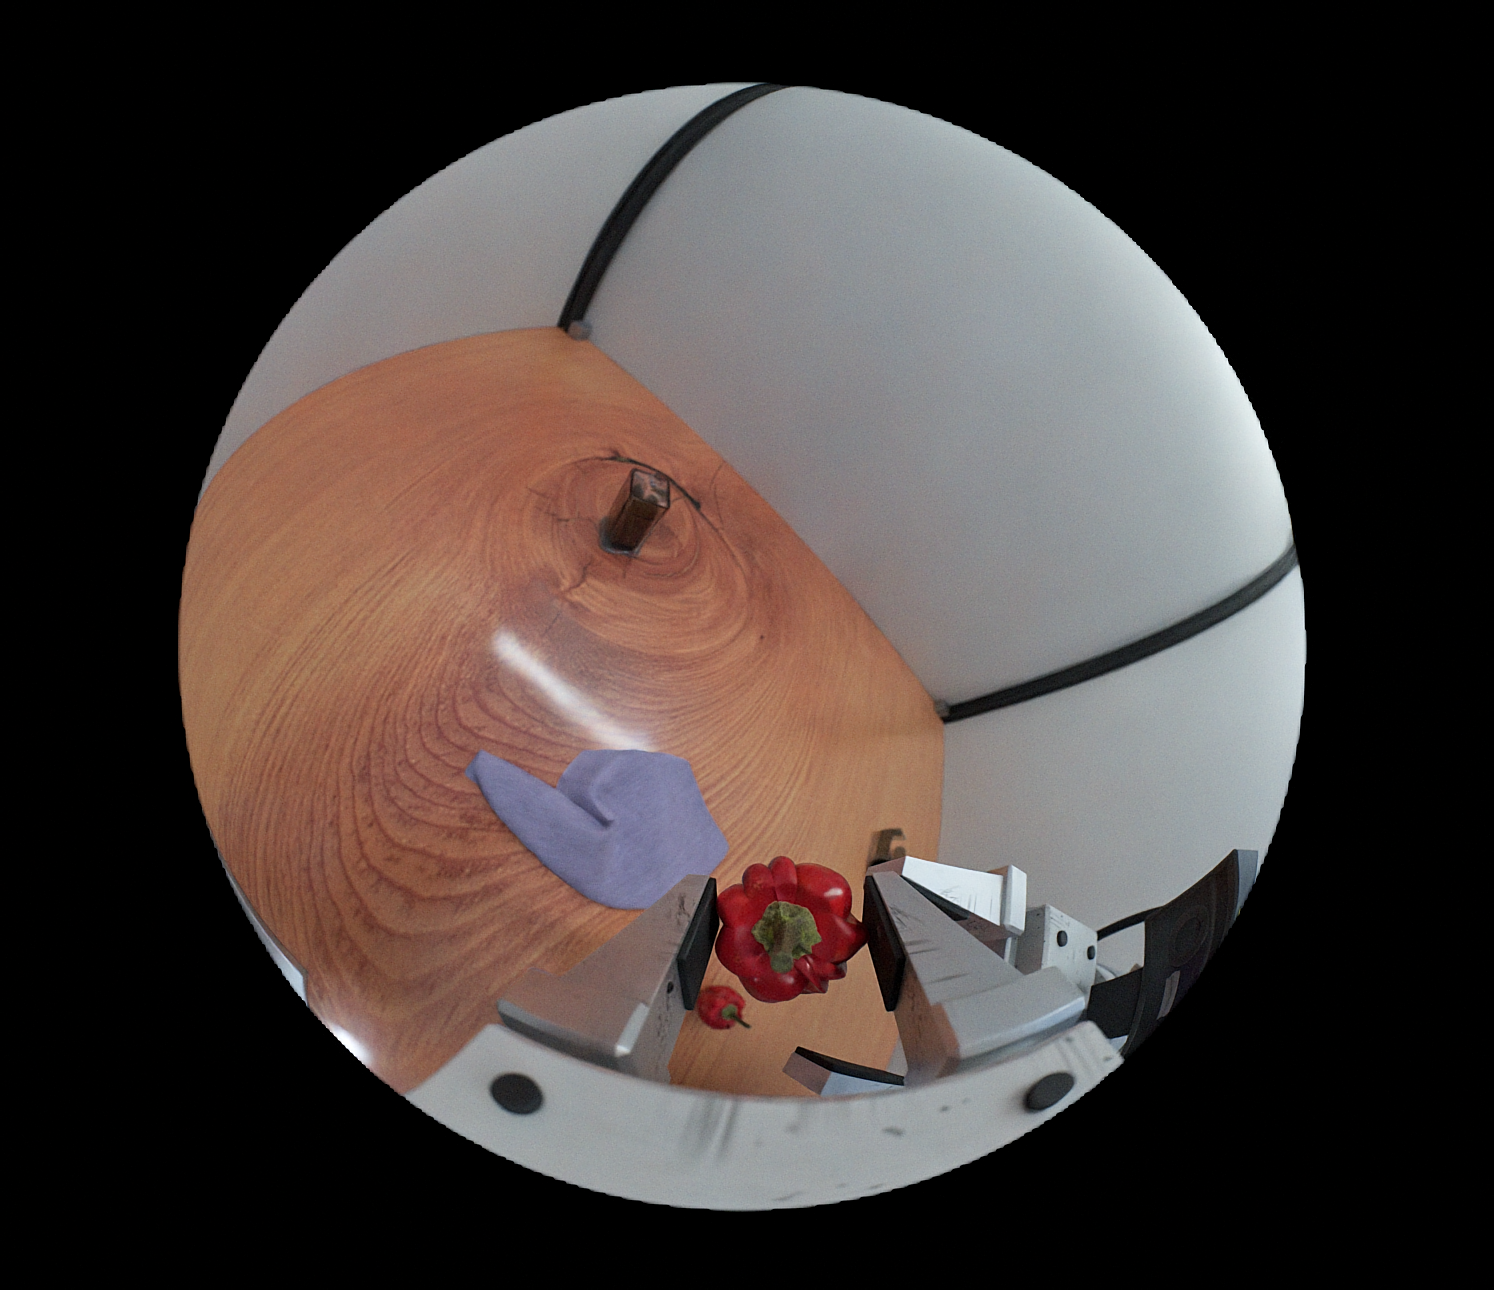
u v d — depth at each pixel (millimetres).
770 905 69
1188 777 221
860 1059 249
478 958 133
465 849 163
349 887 97
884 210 185
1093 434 265
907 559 527
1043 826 396
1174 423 172
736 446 503
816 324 331
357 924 89
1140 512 283
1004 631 531
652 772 263
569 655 264
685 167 180
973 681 637
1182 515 236
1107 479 289
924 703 679
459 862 156
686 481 442
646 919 61
